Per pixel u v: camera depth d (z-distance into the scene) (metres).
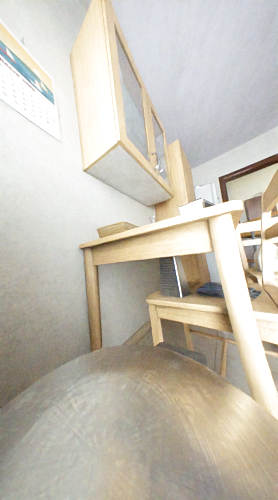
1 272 0.503
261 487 0.081
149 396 0.115
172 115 2.004
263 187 3.642
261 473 0.086
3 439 0.111
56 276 0.646
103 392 0.122
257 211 3.436
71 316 0.676
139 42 1.390
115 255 0.613
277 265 0.909
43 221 0.639
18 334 0.517
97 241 0.628
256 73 1.760
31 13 0.805
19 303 0.529
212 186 2.367
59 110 0.821
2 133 0.582
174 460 0.084
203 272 1.591
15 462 0.095
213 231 0.377
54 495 0.080
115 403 0.112
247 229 1.263
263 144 2.571
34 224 0.607
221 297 0.505
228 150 2.826
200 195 2.470
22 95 0.668
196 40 1.440
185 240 0.434
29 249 0.578
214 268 2.317
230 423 0.103
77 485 0.080
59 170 0.749
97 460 0.086
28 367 0.530
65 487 0.081
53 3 0.940
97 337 0.673
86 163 0.855
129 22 1.299
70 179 0.795
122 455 0.087
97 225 0.907
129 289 1.076
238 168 2.743
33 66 0.742
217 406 0.113
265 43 1.568
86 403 0.116
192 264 1.473
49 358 0.583
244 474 0.083
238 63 1.645
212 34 1.431
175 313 0.517
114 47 0.789
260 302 0.436
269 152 2.522
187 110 1.974
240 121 2.272
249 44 1.543
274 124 2.451
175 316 0.517
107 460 0.086
